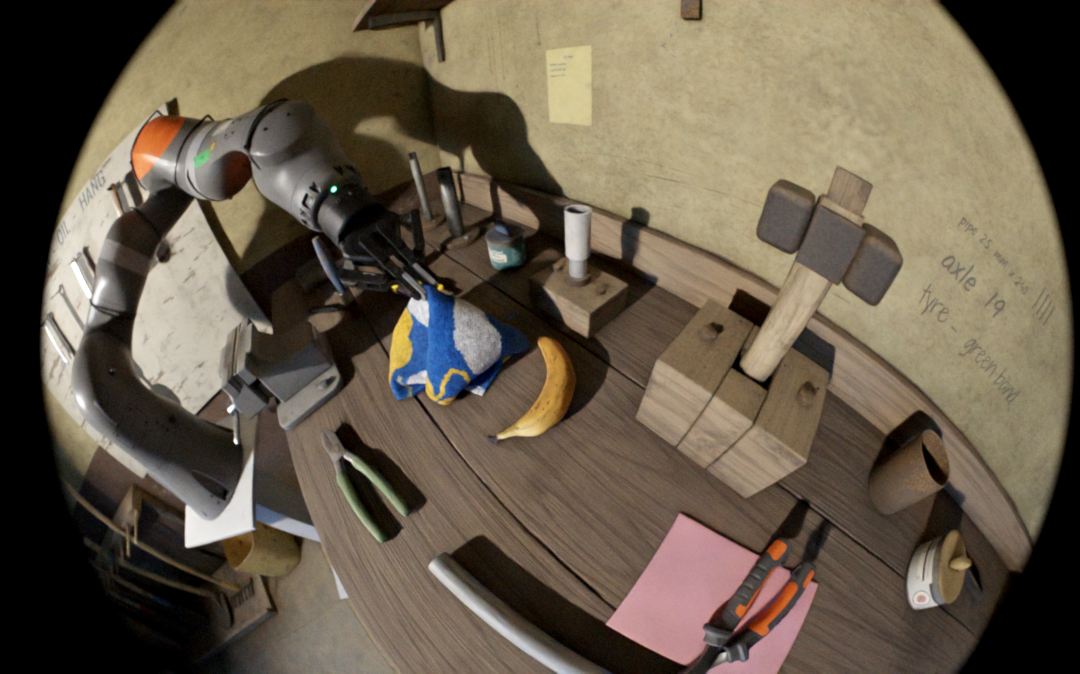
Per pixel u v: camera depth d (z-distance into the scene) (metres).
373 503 0.267
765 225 0.153
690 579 0.211
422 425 0.335
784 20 0.125
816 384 0.221
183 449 0.245
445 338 0.314
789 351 0.249
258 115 0.161
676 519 0.252
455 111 0.603
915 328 0.200
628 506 0.268
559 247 0.586
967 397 0.140
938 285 0.153
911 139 0.106
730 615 0.166
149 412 0.174
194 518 0.264
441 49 0.464
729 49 0.198
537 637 0.173
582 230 0.349
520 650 0.177
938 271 0.147
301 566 0.770
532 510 0.270
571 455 0.308
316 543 0.856
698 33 0.205
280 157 0.202
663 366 0.249
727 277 0.385
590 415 0.339
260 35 0.179
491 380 0.372
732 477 0.256
